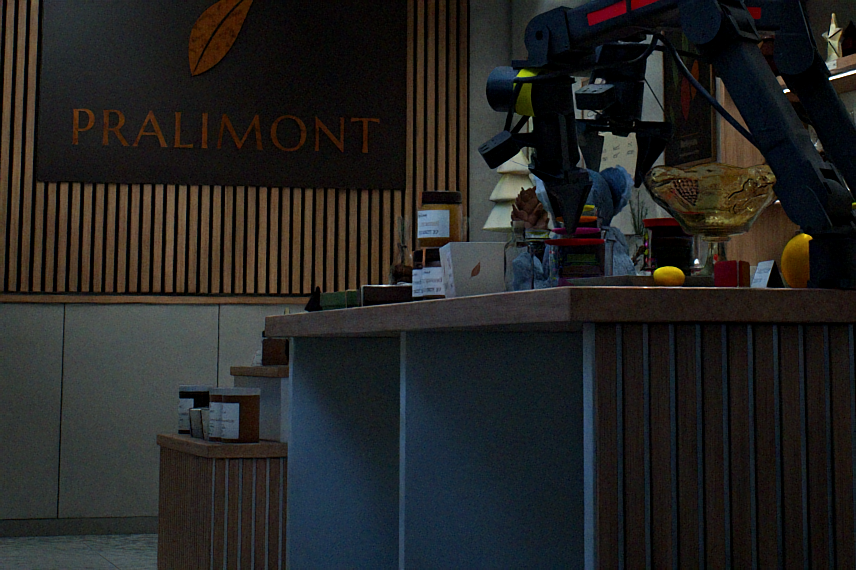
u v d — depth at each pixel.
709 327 2.495
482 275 3.129
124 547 8.291
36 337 8.934
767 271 2.730
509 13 9.793
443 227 3.404
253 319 9.212
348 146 9.428
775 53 3.005
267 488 5.049
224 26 9.334
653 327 2.474
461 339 3.282
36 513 8.822
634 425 2.449
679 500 2.451
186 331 9.120
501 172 3.948
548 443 3.296
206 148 9.242
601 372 2.447
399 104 9.528
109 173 9.103
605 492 2.426
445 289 3.278
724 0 2.742
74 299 8.994
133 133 9.159
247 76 9.345
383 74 9.528
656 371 2.467
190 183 9.197
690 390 2.476
